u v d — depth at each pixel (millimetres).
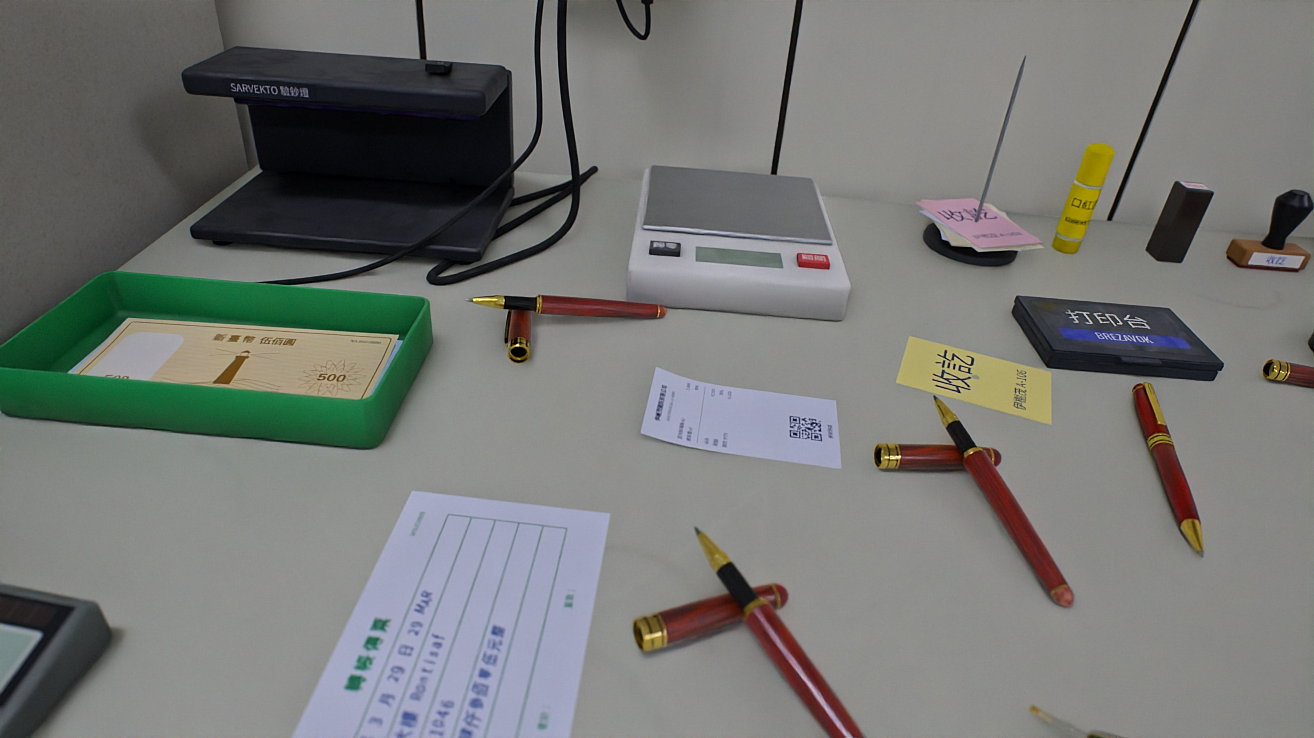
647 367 458
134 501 344
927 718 282
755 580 331
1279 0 607
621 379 446
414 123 598
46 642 260
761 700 284
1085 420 441
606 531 348
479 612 308
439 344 464
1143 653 311
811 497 375
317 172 622
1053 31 628
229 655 285
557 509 358
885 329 511
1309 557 361
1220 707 292
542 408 420
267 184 604
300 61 544
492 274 540
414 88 510
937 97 661
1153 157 677
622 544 343
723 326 502
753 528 356
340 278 522
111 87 523
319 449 381
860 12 629
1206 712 290
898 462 388
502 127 596
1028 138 674
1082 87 650
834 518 364
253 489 356
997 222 620
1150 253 637
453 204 594
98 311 447
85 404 376
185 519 338
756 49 649
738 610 304
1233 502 390
